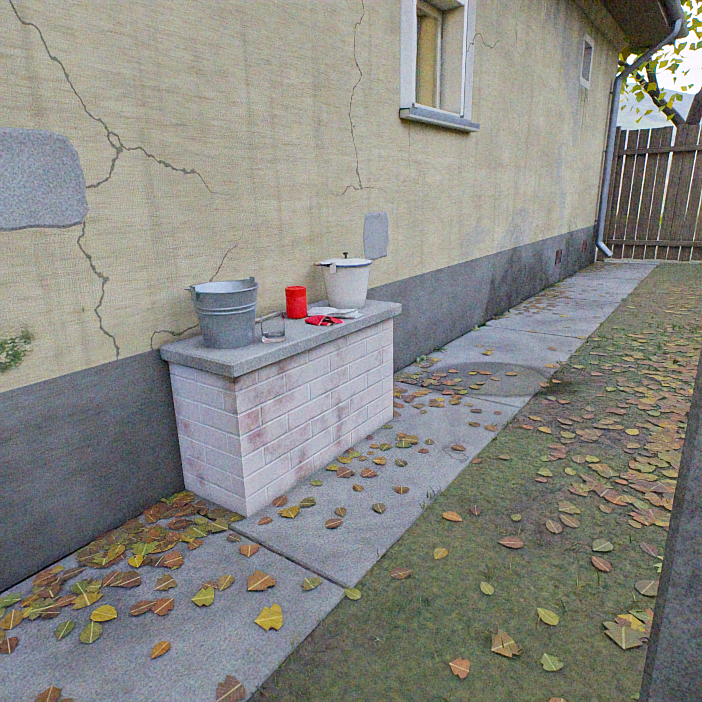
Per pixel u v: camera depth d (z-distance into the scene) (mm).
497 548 1528
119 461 1645
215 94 1735
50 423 1451
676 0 5461
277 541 1582
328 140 2245
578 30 5055
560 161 5248
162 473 1789
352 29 2266
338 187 2351
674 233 6995
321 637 1236
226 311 1596
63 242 1406
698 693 744
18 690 1127
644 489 1804
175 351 1648
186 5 1601
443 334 3542
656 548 1515
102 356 1546
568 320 4171
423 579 1412
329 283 2157
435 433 2266
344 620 1283
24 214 1316
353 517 1690
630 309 4495
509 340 3653
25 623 1303
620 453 2059
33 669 1175
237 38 1775
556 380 2851
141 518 1715
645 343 3503
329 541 1576
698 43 7234
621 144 7097
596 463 1988
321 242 2310
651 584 1372
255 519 1692
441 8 3114
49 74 1319
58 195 1375
